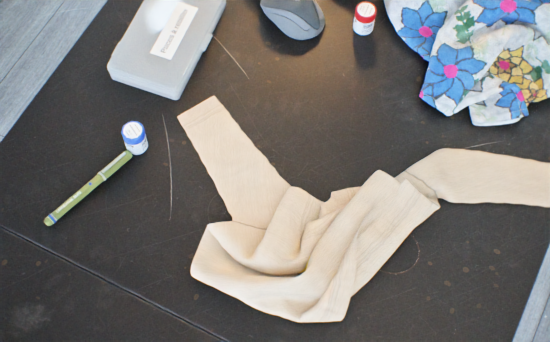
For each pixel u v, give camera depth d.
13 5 2.070
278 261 0.934
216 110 1.061
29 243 0.981
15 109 1.931
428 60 1.086
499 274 0.961
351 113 1.061
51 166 1.028
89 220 0.994
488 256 0.971
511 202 0.998
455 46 1.069
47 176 1.022
